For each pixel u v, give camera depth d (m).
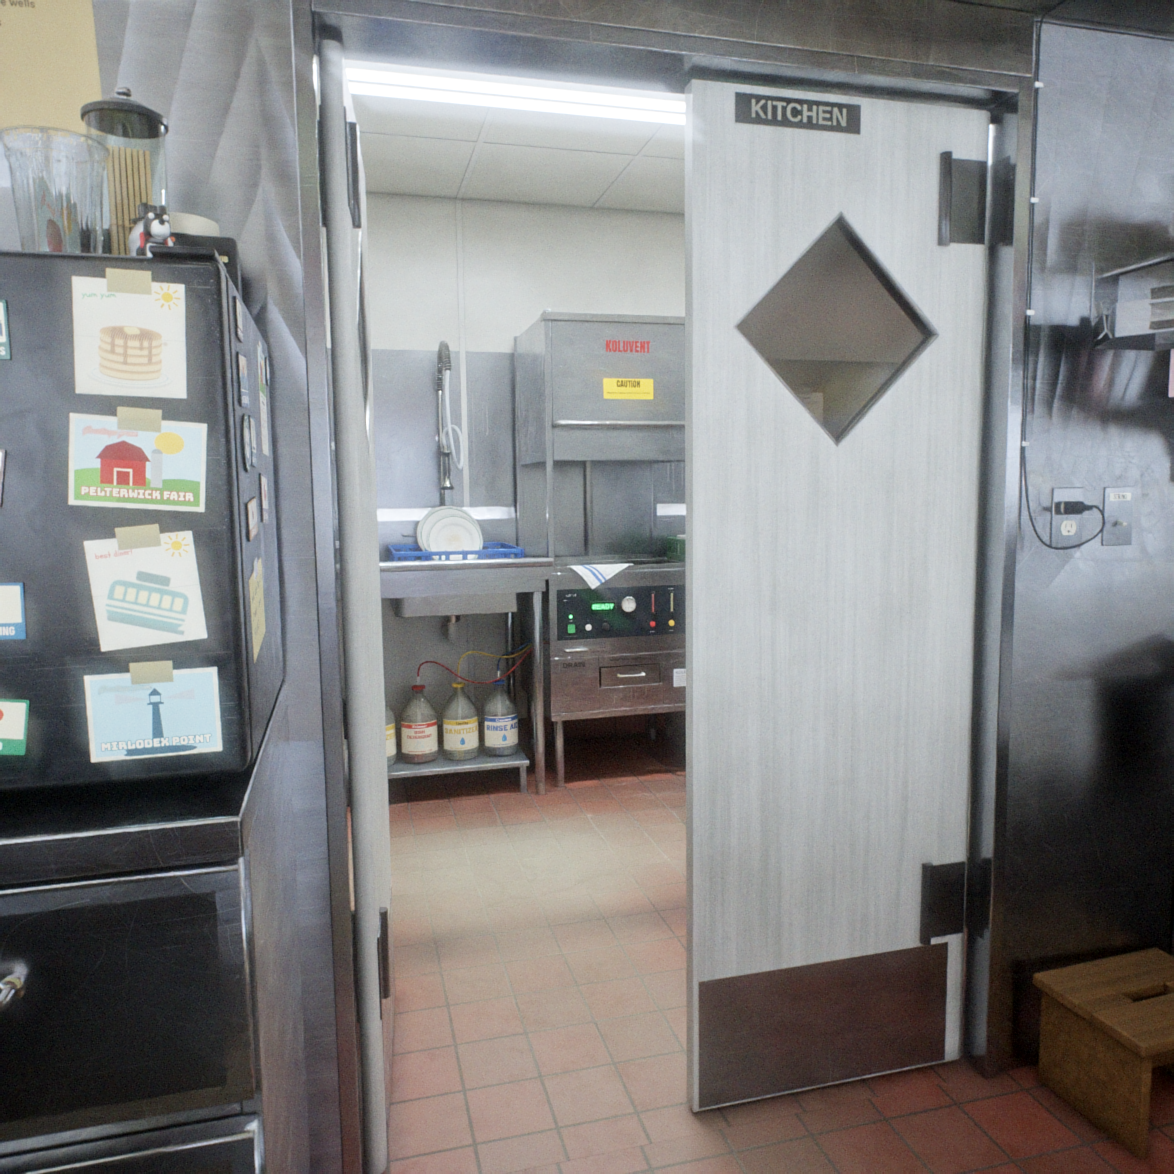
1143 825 1.871
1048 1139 1.648
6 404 0.785
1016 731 1.767
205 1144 0.840
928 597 1.737
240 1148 0.851
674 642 3.659
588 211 4.101
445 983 2.196
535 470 4.098
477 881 2.766
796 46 1.506
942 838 1.799
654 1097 1.775
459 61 1.473
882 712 1.736
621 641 3.601
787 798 1.701
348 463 1.440
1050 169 1.664
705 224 1.552
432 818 3.303
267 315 1.347
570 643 3.547
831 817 1.730
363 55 1.448
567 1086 1.811
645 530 4.260
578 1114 1.730
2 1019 0.785
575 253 4.105
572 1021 2.032
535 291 4.075
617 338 3.481
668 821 3.242
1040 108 1.646
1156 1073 1.828
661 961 2.285
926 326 1.686
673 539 4.116
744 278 1.579
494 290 4.029
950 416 1.711
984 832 1.788
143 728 0.838
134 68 1.272
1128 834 1.863
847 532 1.679
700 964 1.688
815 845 1.727
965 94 1.623
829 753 1.715
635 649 3.619
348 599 1.462
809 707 1.694
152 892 0.808
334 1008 1.475
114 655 0.826
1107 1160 1.595
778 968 1.732
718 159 1.547
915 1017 1.823
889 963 1.795
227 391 0.836
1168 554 1.819
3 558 0.796
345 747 3.425
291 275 1.351
